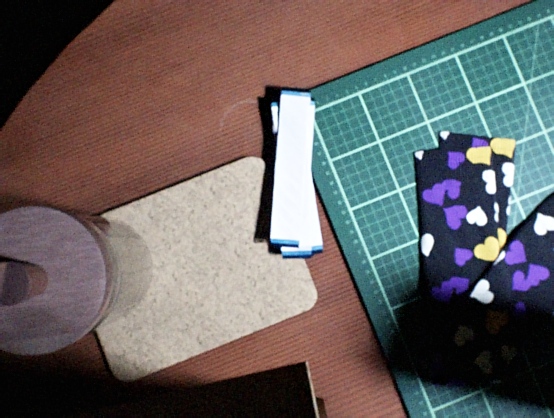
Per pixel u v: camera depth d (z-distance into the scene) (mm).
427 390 463
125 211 472
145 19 485
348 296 471
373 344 469
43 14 1416
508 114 477
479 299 459
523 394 463
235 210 472
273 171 477
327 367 467
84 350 468
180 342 465
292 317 470
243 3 486
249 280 468
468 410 462
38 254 348
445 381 452
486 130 476
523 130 476
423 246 467
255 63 483
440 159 470
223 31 484
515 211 472
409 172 474
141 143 479
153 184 477
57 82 482
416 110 477
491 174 469
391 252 470
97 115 480
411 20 485
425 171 471
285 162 467
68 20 1415
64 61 483
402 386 463
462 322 458
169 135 479
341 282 472
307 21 485
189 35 484
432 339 456
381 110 477
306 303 467
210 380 467
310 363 468
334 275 472
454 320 458
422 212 469
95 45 484
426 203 469
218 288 468
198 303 467
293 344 469
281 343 469
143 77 482
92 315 346
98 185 476
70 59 483
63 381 467
